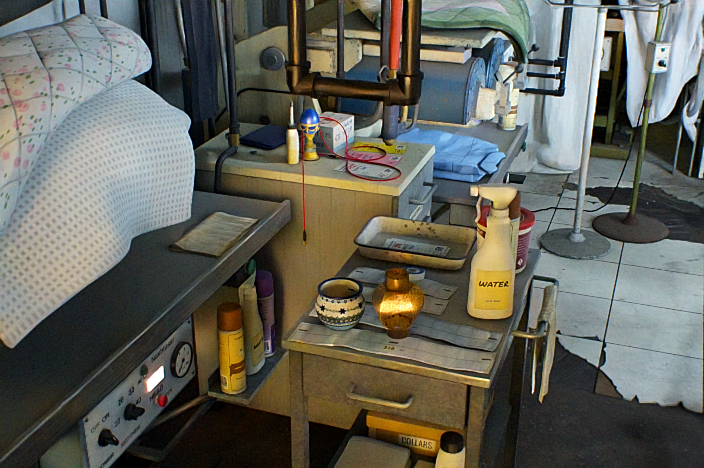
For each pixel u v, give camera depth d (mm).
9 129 1548
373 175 2338
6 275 1541
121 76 1845
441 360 1729
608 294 3499
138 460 2419
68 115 1765
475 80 2706
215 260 2033
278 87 2785
